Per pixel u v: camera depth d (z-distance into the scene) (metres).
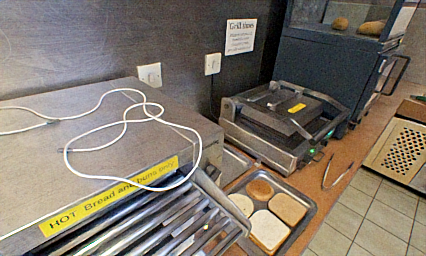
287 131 0.828
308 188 0.838
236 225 0.374
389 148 1.956
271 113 0.836
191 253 0.323
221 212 0.396
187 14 0.762
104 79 0.656
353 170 0.945
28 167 0.321
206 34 0.859
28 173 0.311
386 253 1.526
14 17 0.469
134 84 0.624
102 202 0.305
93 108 0.488
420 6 1.932
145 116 0.472
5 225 0.244
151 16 0.676
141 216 0.372
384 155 2.004
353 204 1.881
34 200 0.274
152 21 0.685
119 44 0.644
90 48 0.595
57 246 0.318
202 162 0.442
